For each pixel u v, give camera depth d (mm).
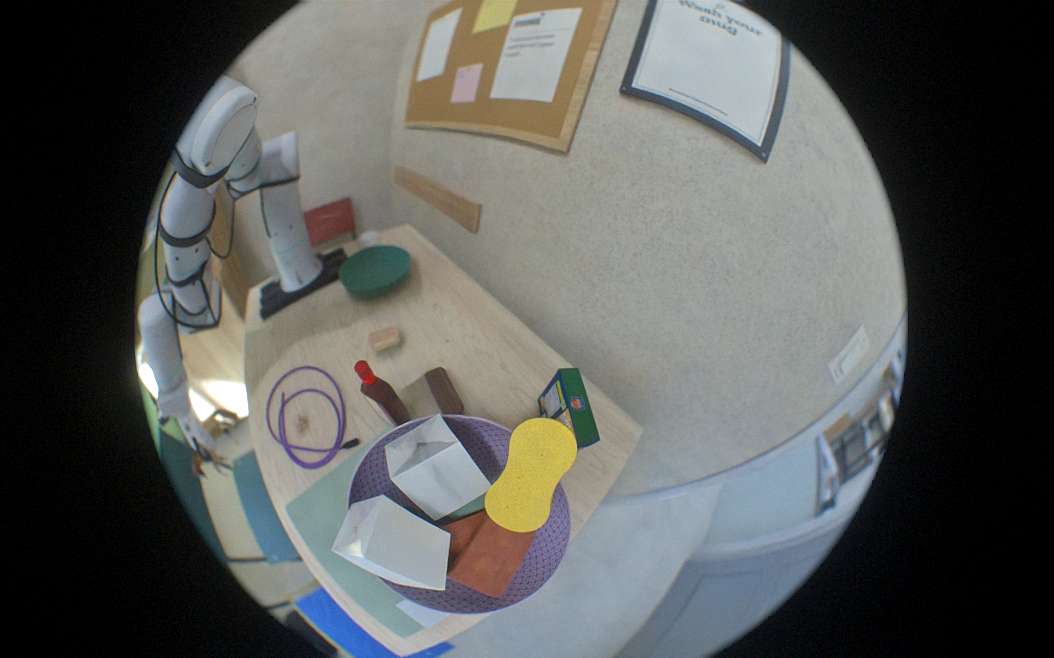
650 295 380
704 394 358
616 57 184
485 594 145
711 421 359
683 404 404
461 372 460
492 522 217
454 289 628
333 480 234
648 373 446
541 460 223
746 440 293
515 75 301
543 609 425
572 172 374
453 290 624
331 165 641
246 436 492
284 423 253
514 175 464
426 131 590
